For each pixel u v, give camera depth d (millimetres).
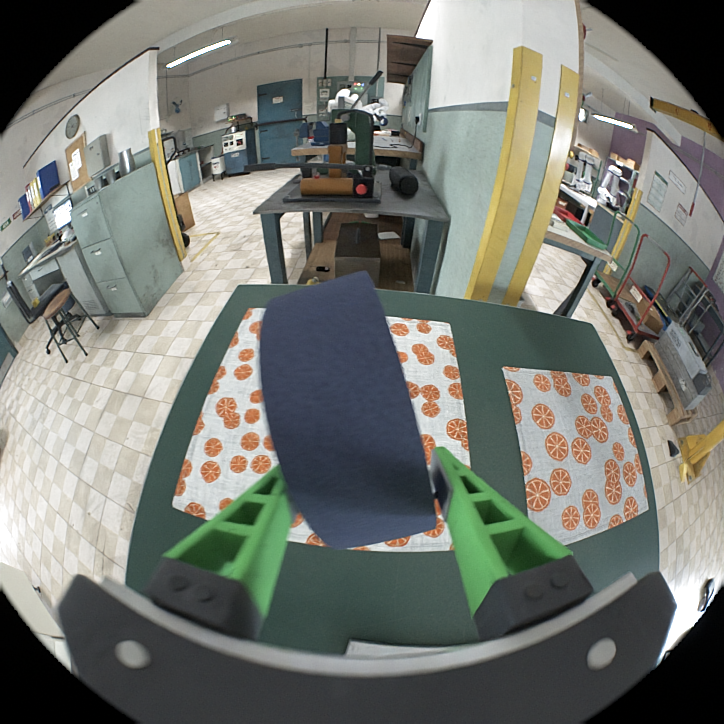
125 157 962
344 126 703
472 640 155
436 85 768
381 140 1618
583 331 453
